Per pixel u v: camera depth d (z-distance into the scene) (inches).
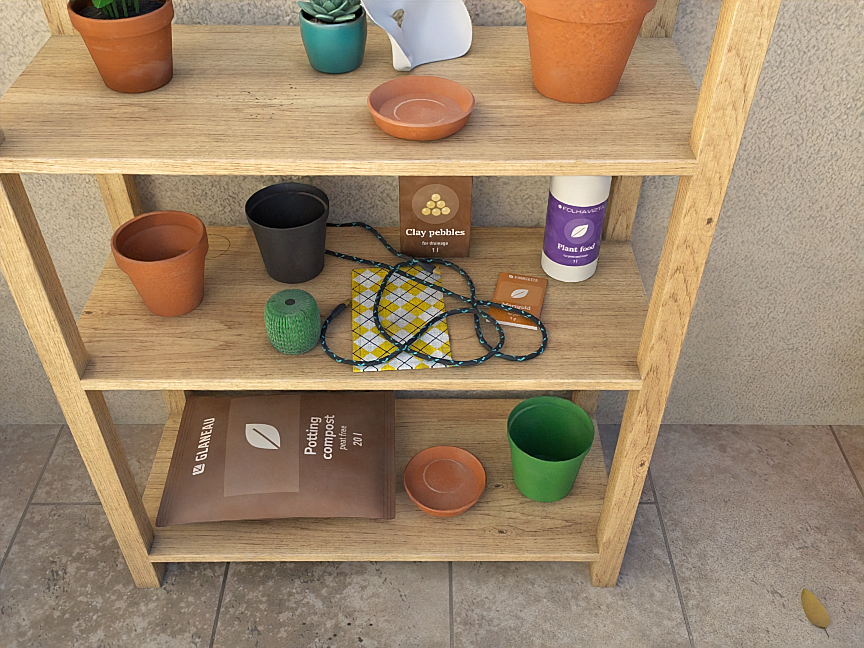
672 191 54.35
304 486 55.72
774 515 62.83
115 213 52.49
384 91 38.94
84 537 61.23
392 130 36.78
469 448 62.38
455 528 57.16
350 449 58.10
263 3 46.22
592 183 46.16
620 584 58.48
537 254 52.89
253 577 58.79
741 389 66.71
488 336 47.19
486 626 56.11
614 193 51.56
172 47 43.92
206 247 46.87
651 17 44.32
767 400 67.56
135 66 38.93
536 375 44.90
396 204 54.96
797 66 48.76
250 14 46.63
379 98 38.63
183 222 48.44
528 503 58.72
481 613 56.80
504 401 65.93
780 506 63.44
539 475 56.20
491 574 58.99
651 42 44.59
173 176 53.54
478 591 58.01
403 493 59.32
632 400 46.67
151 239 48.64
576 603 57.39
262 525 57.32
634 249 57.46
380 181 53.78
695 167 35.94
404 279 50.76
